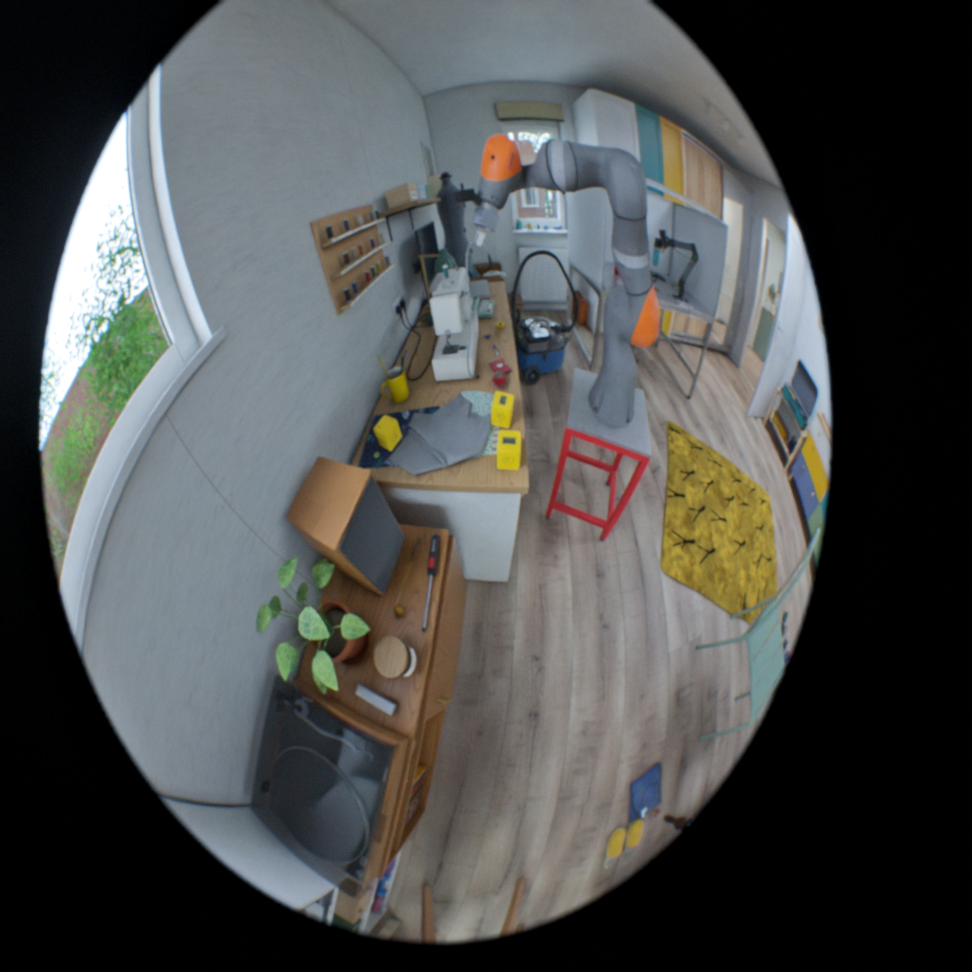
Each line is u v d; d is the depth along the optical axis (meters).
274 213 0.430
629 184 0.280
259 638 0.385
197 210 0.206
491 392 0.878
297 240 0.537
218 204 0.255
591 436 0.816
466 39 0.653
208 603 0.271
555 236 2.311
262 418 0.483
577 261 1.634
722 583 0.484
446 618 0.604
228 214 0.292
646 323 0.520
